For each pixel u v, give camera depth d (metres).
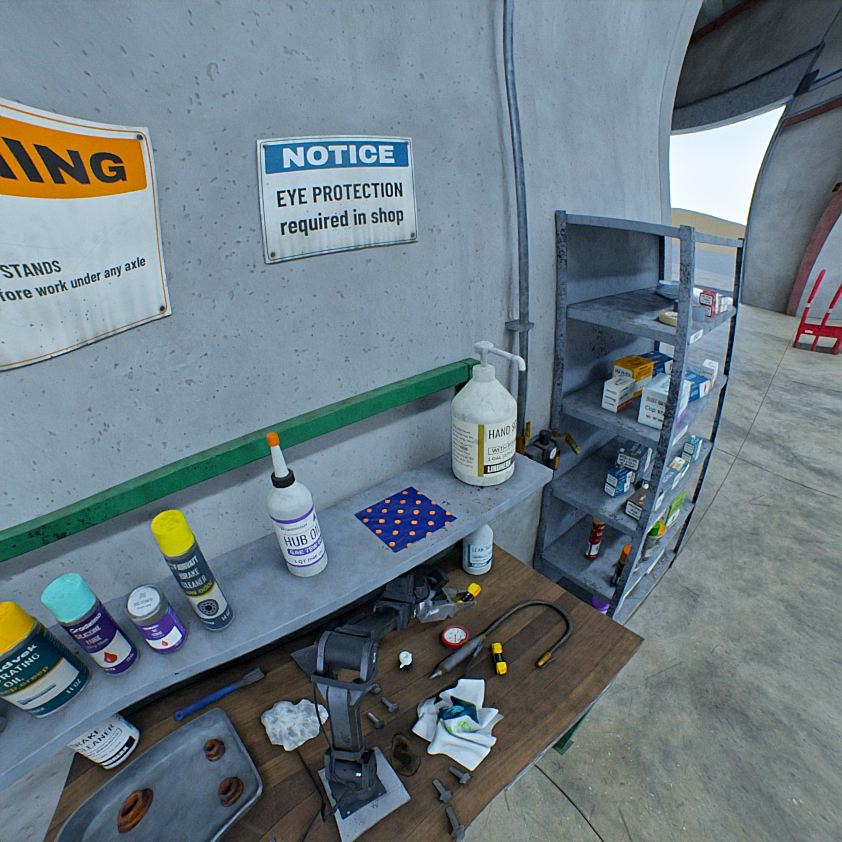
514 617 1.074
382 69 0.697
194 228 0.630
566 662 0.913
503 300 1.167
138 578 0.754
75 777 0.679
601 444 1.852
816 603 1.718
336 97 0.674
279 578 0.764
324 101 0.664
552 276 1.269
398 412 1.068
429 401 1.120
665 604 1.940
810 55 7.233
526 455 1.411
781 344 6.182
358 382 0.967
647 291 1.622
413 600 0.893
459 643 0.988
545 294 1.274
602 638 0.959
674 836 1.074
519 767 0.670
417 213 0.904
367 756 0.578
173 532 0.542
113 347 0.608
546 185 1.123
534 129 1.017
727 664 1.509
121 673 0.522
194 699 0.820
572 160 1.159
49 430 0.562
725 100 8.135
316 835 0.581
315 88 0.640
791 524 2.241
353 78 0.673
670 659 1.612
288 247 0.755
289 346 0.835
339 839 0.575
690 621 1.785
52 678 0.461
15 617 0.427
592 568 1.687
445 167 0.900
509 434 0.951
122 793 0.645
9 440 0.524
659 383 1.263
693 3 1.315
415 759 0.711
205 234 0.648
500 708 0.820
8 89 0.425
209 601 0.608
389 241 0.885
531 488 0.994
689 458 1.639
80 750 0.629
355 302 0.893
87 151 0.469
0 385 0.497
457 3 0.729
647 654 1.679
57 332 0.525
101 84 0.460
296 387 0.876
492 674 0.915
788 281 8.643
